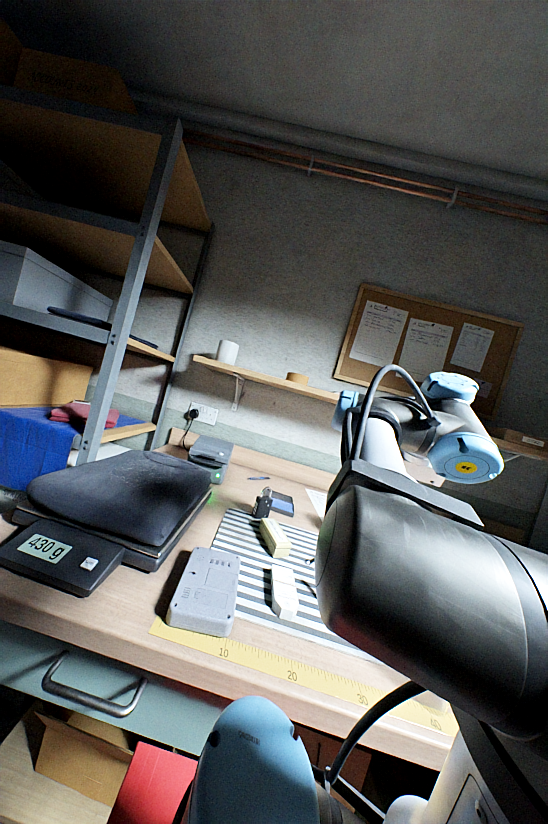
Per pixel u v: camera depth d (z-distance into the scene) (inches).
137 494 16.88
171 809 9.01
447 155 38.11
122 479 18.39
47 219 29.47
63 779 19.82
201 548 16.69
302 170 41.11
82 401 39.94
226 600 13.18
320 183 40.98
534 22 24.83
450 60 28.75
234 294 42.04
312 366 41.48
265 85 35.83
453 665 3.04
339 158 40.75
